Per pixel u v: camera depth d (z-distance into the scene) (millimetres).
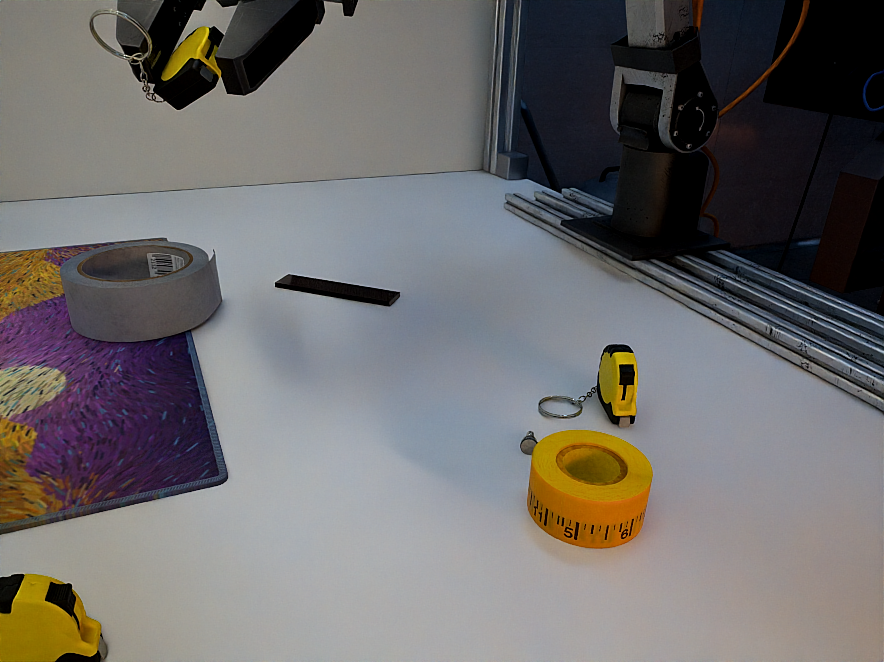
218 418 436
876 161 1424
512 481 388
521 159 1052
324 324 567
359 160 1030
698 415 457
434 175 1074
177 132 913
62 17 811
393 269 690
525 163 1057
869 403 477
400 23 972
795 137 2975
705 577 326
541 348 540
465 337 554
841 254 1489
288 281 638
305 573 321
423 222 841
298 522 352
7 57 806
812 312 572
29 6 794
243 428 427
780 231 3186
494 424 440
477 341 548
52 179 876
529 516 361
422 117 1043
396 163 1056
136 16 370
